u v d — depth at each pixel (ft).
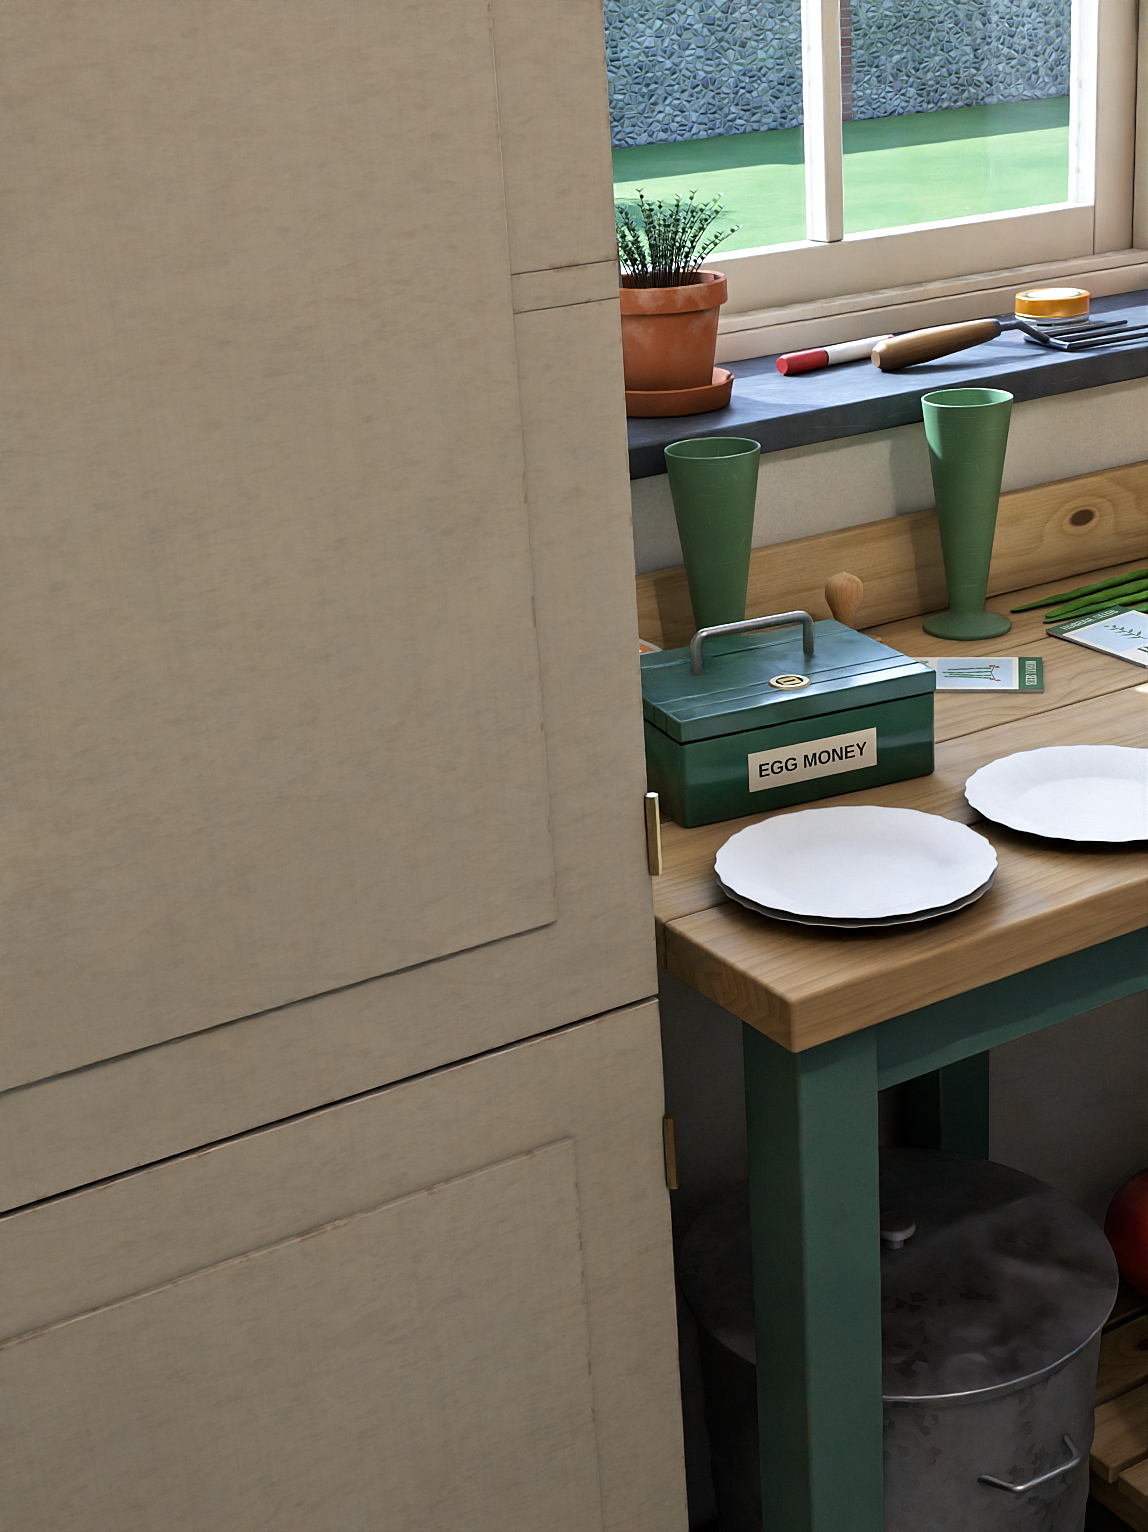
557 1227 4.245
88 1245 3.731
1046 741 5.157
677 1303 6.528
